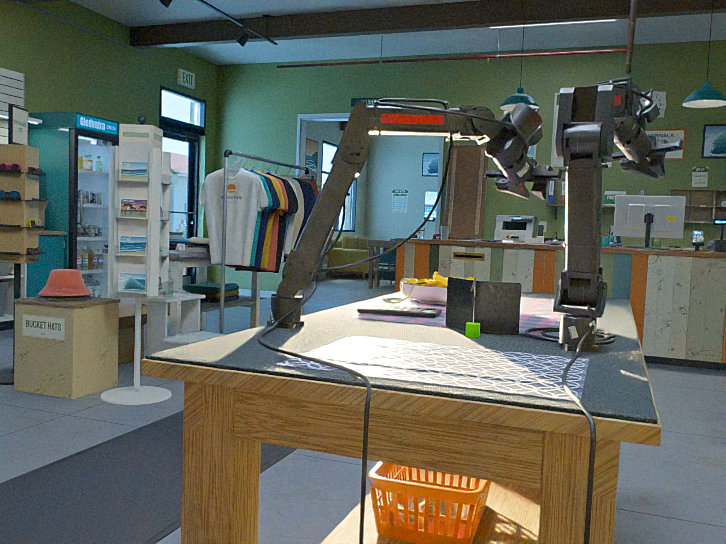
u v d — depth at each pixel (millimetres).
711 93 5431
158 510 2325
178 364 970
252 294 6076
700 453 3216
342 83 8730
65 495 2417
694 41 7308
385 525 1626
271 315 1318
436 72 8299
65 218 6301
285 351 1038
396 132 1318
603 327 1513
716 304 5325
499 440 865
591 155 1135
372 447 926
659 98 7434
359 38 7740
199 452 1024
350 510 2402
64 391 3714
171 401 3744
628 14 5864
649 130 7489
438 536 1586
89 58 7113
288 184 5045
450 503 1559
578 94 1150
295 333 1249
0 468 2659
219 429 1010
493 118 1319
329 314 1539
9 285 5945
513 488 1978
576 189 1156
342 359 1014
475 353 1116
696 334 5386
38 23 6470
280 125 9066
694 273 5369
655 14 5827
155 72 8127
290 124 9014
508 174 1385
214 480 1017
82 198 6276
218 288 5752
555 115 7825
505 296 1337
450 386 874
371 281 11236
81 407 3553
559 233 7892
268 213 4897
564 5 6040
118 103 7565
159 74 8200
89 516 2256
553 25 6963
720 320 5321
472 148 7819
